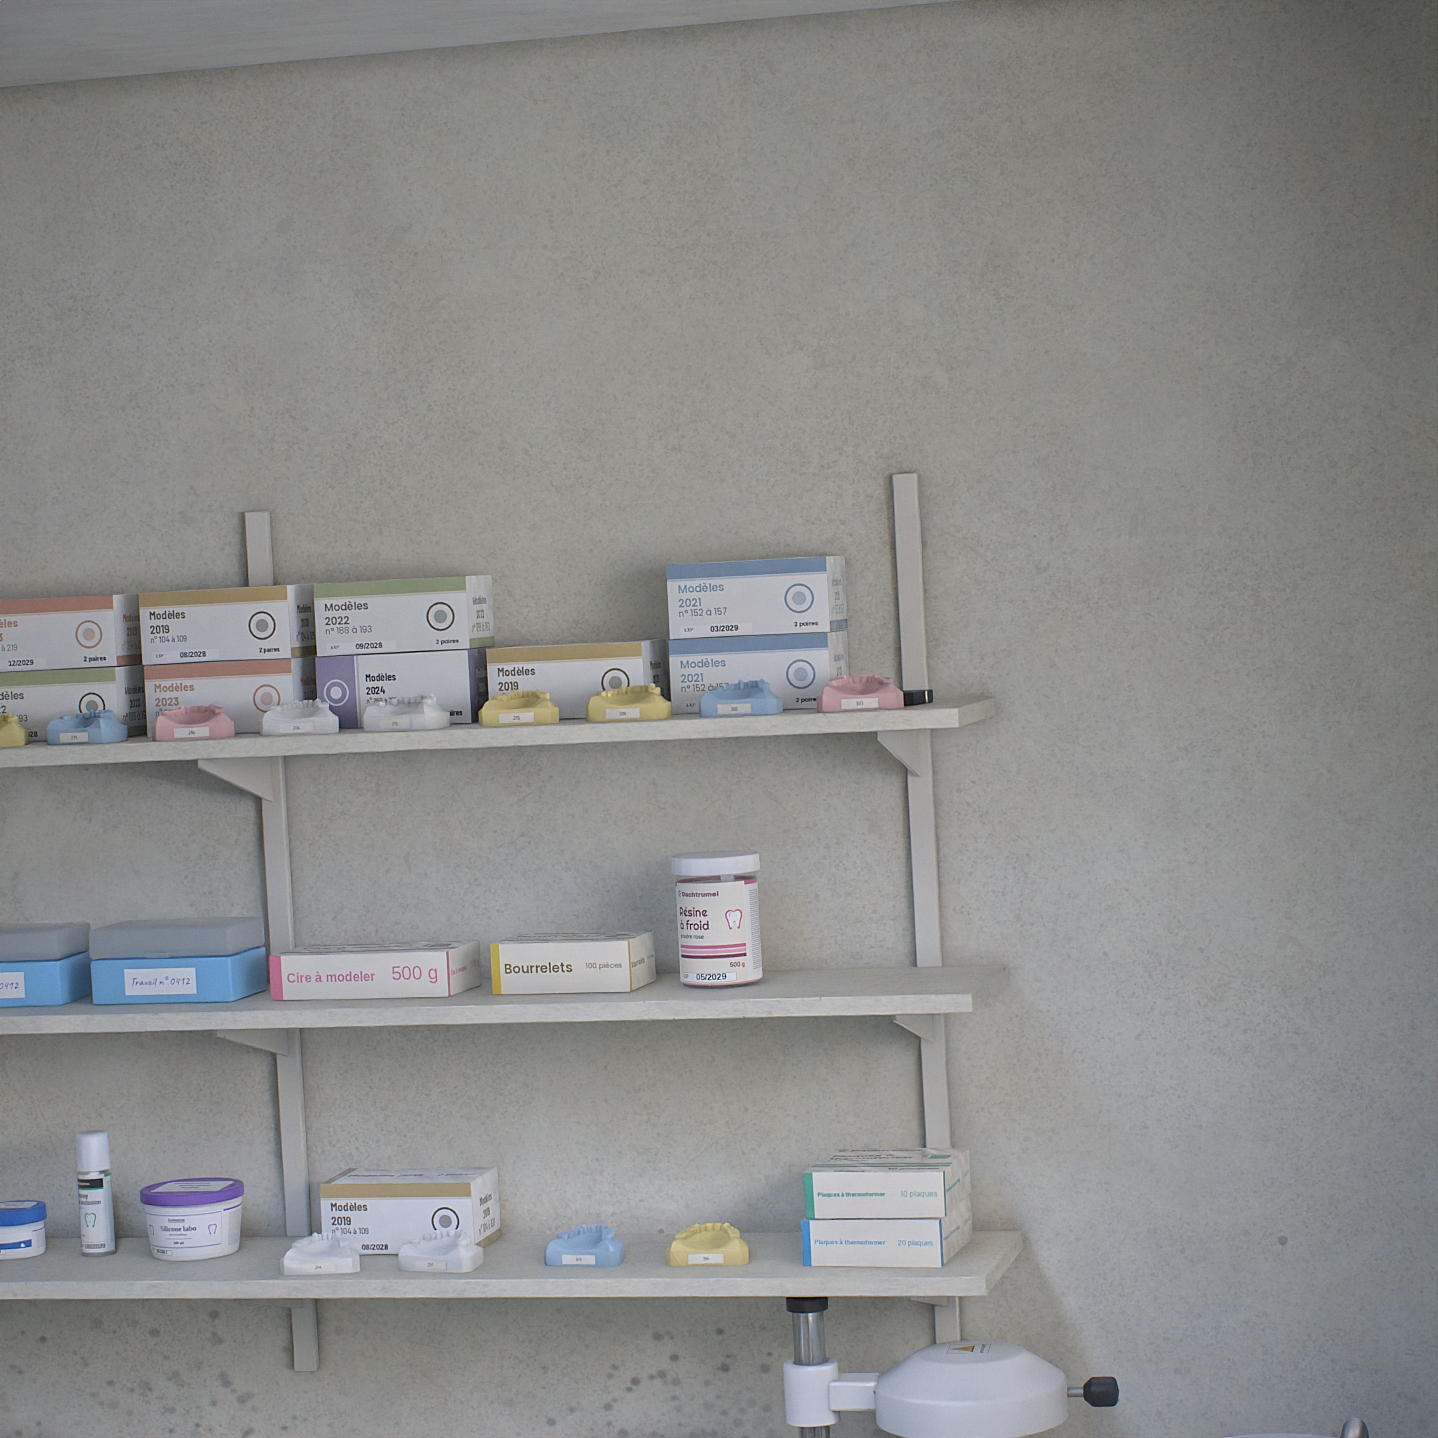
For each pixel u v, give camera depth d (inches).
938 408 136.26
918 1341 138.47
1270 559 133.65
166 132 142.93
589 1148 141.16
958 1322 137.60
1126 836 135.49
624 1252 135.22
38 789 145.80
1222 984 134.95
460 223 140.28
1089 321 134.73
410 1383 143.46
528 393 140.02
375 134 140.90
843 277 136.84
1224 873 134.70
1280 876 134.21
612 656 135.02
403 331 141.08
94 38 133.29
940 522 136.49
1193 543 134.28
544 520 140.16
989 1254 132.30
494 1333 142.51
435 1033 142.39
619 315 138.99
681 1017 130.34
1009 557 135.94
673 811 139.59
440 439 140.97
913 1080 137.94
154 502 143.93
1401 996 133.41
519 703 134.16
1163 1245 136.03
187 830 144.38
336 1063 143.44
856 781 137.81
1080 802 135.83
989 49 135.04
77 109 143.76
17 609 140.65
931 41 135.54
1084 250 134.63
